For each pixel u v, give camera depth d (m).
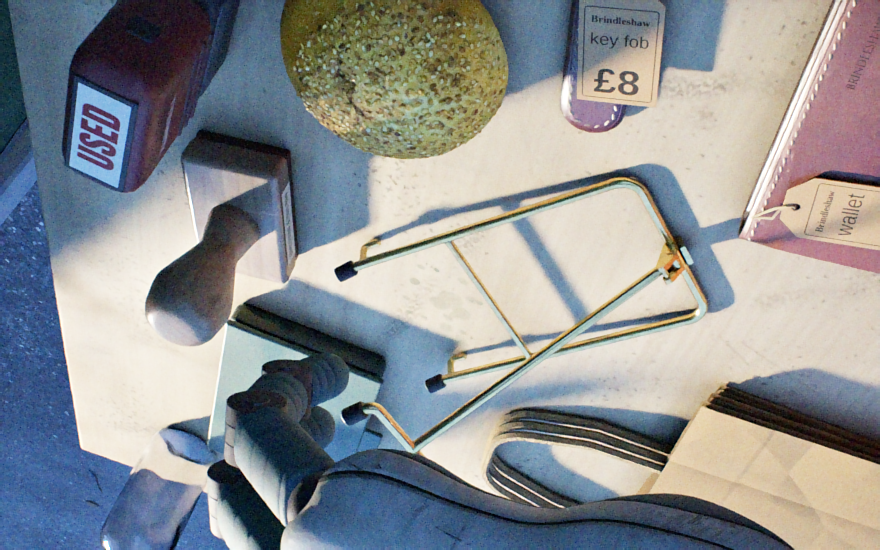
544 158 0.370
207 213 0.414
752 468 0.444
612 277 0.405
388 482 0.207
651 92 0.330
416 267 0.431
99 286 0.503
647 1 0.307
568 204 0.383
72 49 0.394
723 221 0.369
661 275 0.397
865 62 0.293
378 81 0.319
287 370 0.283
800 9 0.304
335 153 0.396
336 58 0.319
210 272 0.381
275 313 0.481
